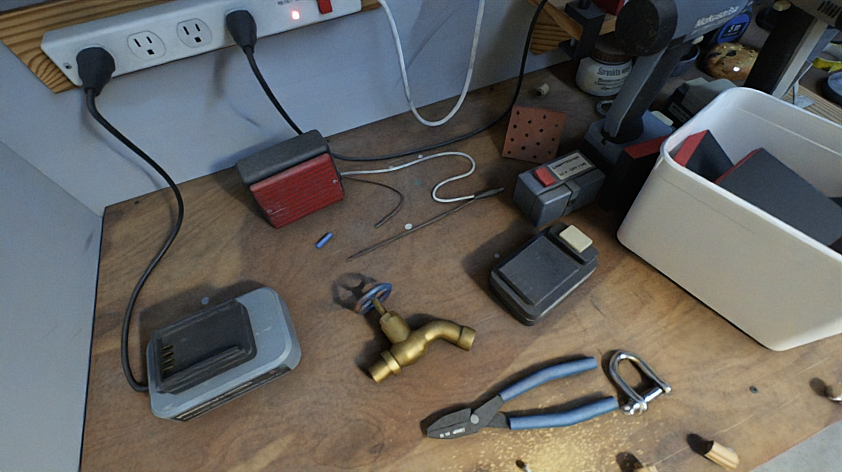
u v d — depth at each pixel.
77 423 0.430
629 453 0.366
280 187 0.479
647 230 0.441
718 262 0.391
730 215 0.350
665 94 0.650
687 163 0.379
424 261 0.499
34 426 0.381
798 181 0.339
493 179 0.569
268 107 0.568
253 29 0.408
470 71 0.556
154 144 0.545
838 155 0.386
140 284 0.501
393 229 0.530
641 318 0.438
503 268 0.433
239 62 0.503
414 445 0.381
